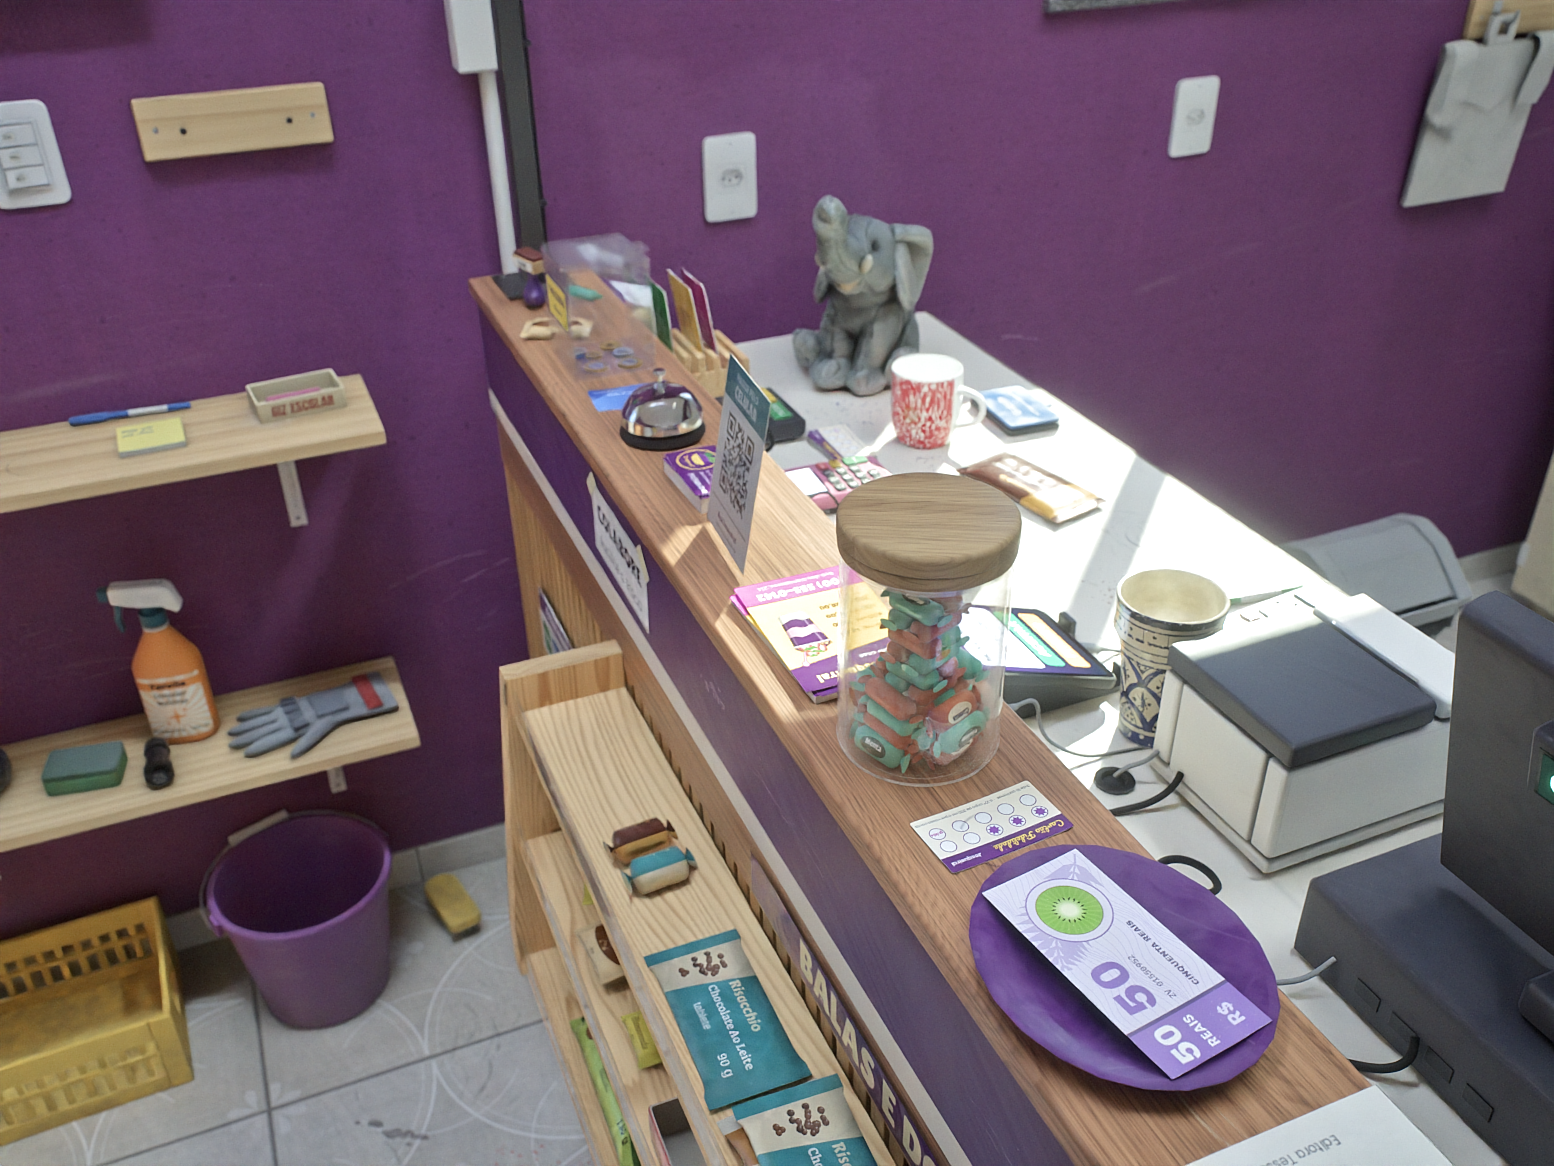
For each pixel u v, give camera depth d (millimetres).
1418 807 1061
